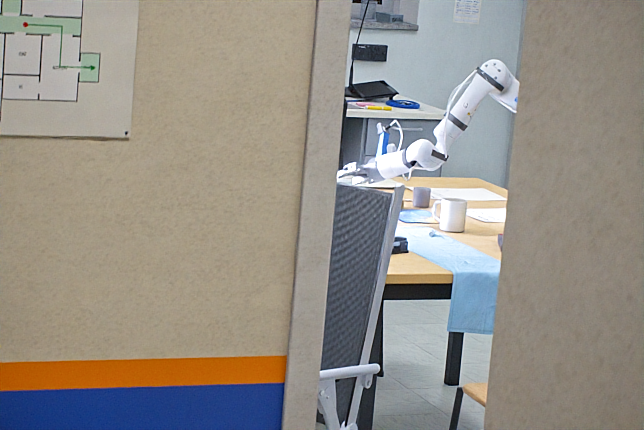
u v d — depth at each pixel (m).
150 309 2.604
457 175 9.555
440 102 9.437
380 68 9.277
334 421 4.577
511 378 1.277
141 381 2.620
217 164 2.598
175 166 2.576
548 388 1.230
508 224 1.283
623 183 1.148
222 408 2.675
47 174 2.510
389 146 5.865
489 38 9.470
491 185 6.719
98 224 2.551
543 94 1.240
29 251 2.522
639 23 1.133
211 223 2.612
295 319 2.677
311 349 2.696
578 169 1.197
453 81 9.442
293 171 2.643
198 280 2.622
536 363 1.245
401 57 9.308
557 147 1.222
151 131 2.553
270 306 2.671
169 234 2.592
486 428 1.310
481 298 5.223
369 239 4.730
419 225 5.842
